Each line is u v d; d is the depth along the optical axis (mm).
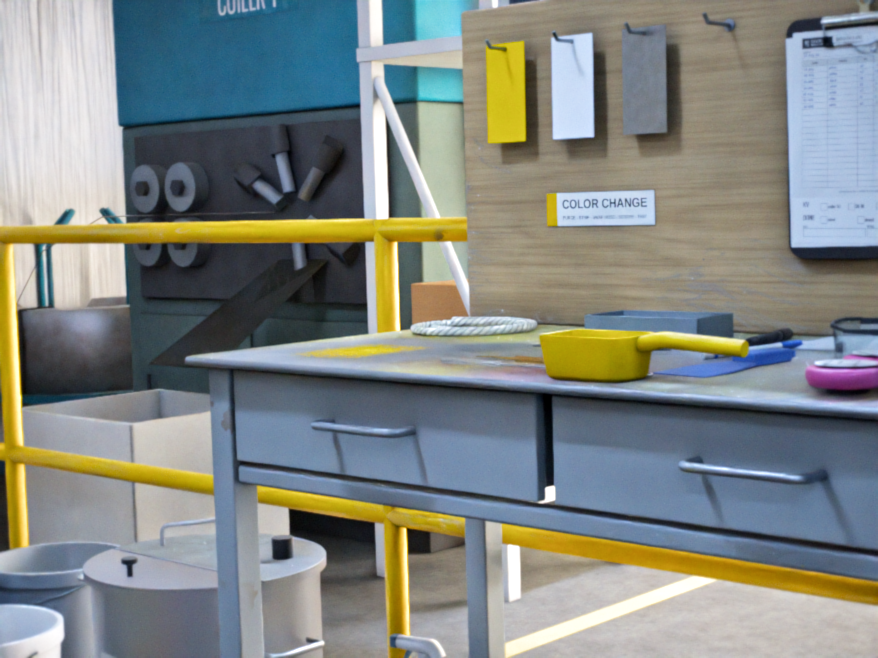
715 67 2178
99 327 6309
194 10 5359
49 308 6436
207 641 2364
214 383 2098
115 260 7189
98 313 6319
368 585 4473
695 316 2156
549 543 2549
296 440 2002
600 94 2316
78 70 7009
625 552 2446
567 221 2374
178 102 5458
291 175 5014
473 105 2486
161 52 5500
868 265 2045
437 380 1787
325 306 5044
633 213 2290
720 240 2195
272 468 2053
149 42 5542
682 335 1624
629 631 3921
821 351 1917
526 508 1752
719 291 2203
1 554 3391
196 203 5341
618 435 1653
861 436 1461
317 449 1976
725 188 2183
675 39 2219
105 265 7149
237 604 2102
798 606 4107
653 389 1597
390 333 2368
